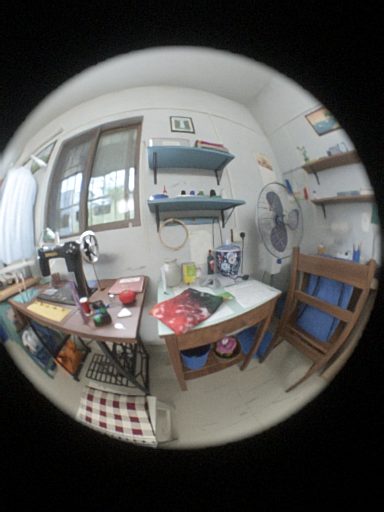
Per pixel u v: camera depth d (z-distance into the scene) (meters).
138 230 0.640
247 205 0.757
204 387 0.368
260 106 0.463
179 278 0.560
